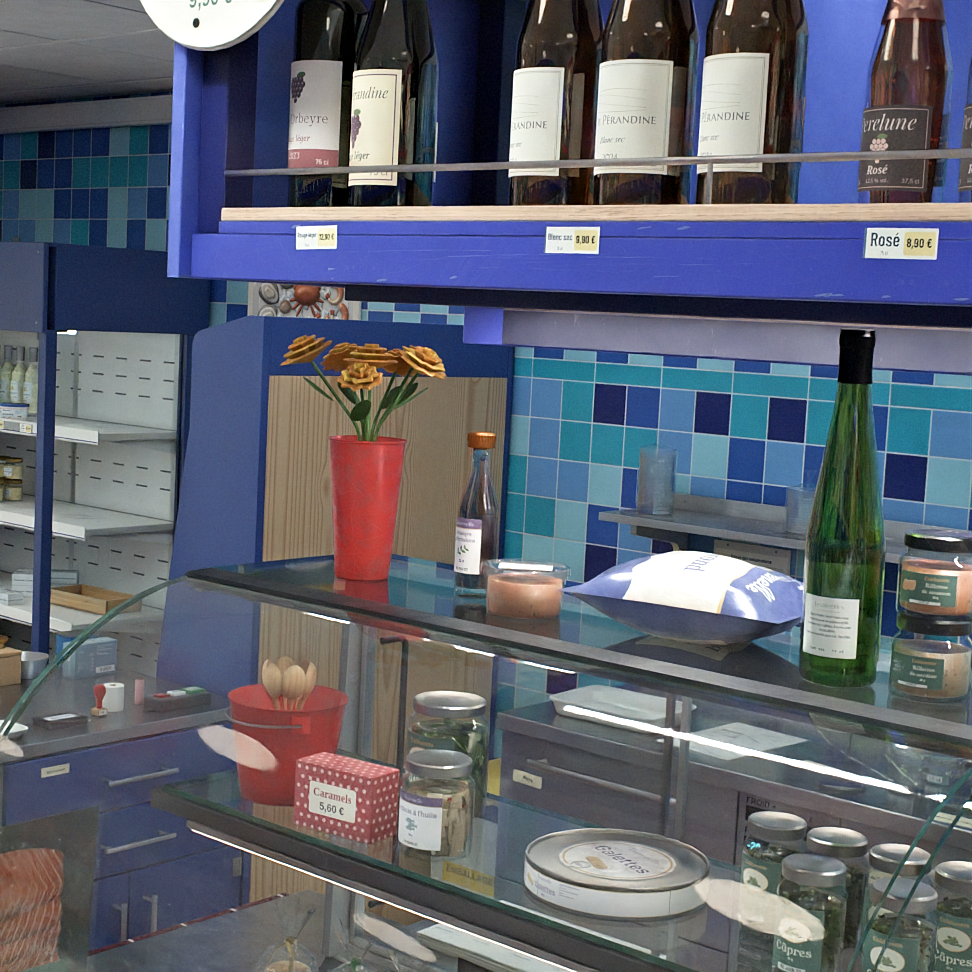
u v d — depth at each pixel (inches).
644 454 172.30
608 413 175.11
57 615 212.69
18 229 243.88
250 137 65.28
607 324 72.45
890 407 153.94
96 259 201.89
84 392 229.54
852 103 102.86
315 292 202.85
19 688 158.80
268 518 158.33
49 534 200.81
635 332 71.49
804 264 47.82
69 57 194.63
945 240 45.01
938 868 59.47
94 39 179.42
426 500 174.69
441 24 74.97
